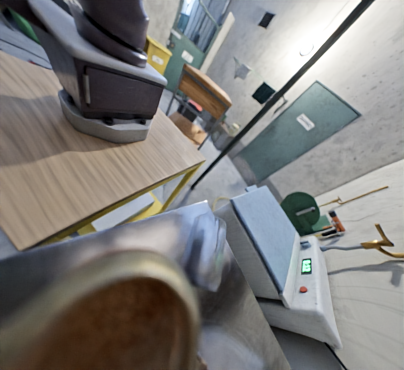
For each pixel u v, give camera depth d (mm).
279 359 162
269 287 320
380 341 214
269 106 679
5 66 201
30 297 76
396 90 955
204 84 801
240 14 1913
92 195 190
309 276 344
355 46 1075
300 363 231
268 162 2139
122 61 180
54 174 167
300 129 1679
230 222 403
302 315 252
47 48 159
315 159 1601
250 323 175
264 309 338
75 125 218
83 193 182
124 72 191
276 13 1516
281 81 1725
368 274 323
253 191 541
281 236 469
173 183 1312
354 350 216
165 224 190
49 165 167
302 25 1339
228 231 416
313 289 291
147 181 274
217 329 144
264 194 614
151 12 1551
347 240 526
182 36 2017
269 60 1773
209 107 951
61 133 204
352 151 1265
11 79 194
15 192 127
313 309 240
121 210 643
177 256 173
